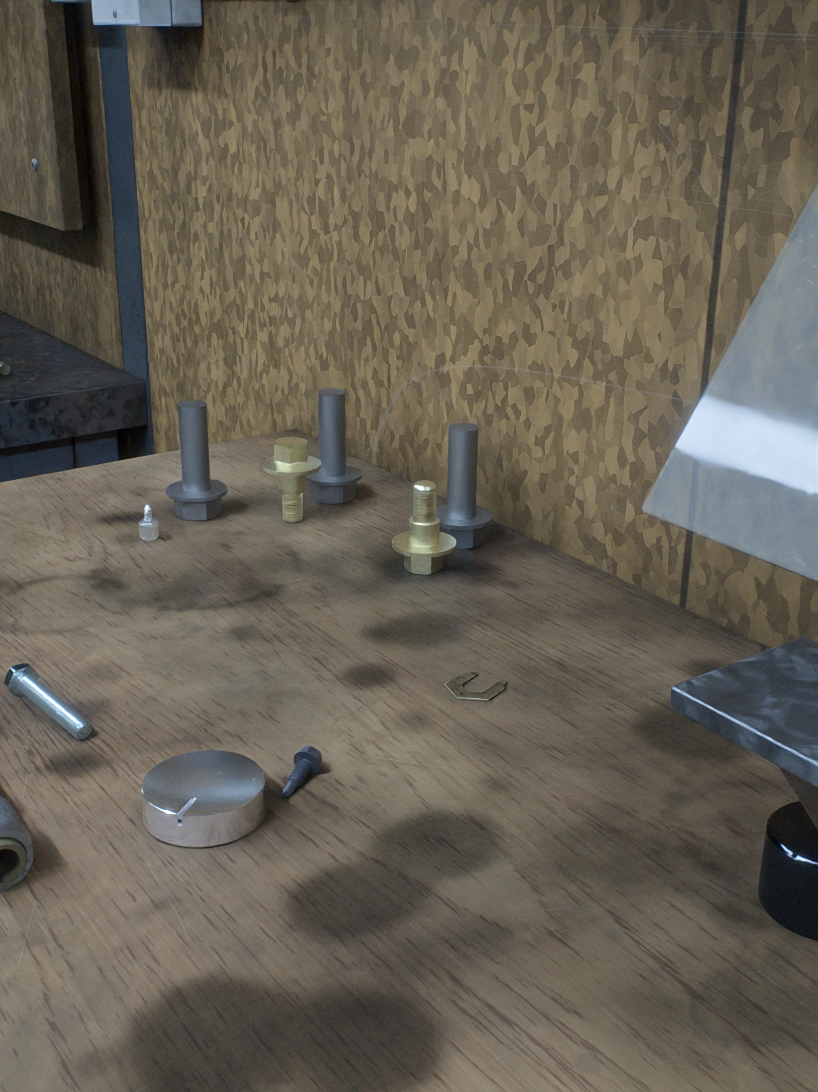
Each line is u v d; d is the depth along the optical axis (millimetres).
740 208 563
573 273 656
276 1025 369
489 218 700
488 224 702
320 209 835
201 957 395
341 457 768
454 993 382
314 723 528
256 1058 357
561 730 525
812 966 395
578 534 694
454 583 663
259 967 391
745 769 499
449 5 691
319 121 815
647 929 410
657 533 645
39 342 1243
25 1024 369
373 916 414
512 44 658
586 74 621
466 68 690
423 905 419
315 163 828
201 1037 364
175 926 409
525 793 481
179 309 1033
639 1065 356
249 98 878
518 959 396
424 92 723
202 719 530
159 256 1042
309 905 419
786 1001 381
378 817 466
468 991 383
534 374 696
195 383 1037
